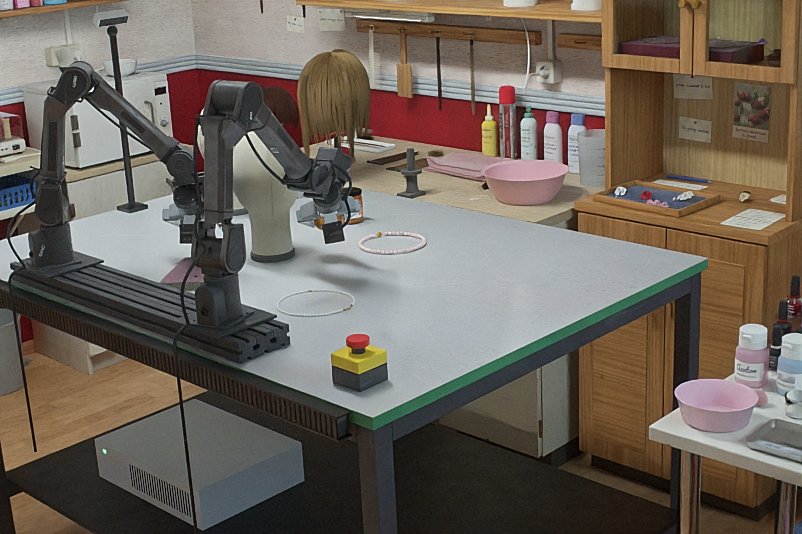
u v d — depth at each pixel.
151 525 2.892
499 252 2.783
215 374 2.223
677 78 3.442
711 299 3.090
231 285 2.288
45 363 4.525
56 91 2.566
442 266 2.708
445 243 2.868
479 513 2.874
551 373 3.441
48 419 4.054
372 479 2.049
